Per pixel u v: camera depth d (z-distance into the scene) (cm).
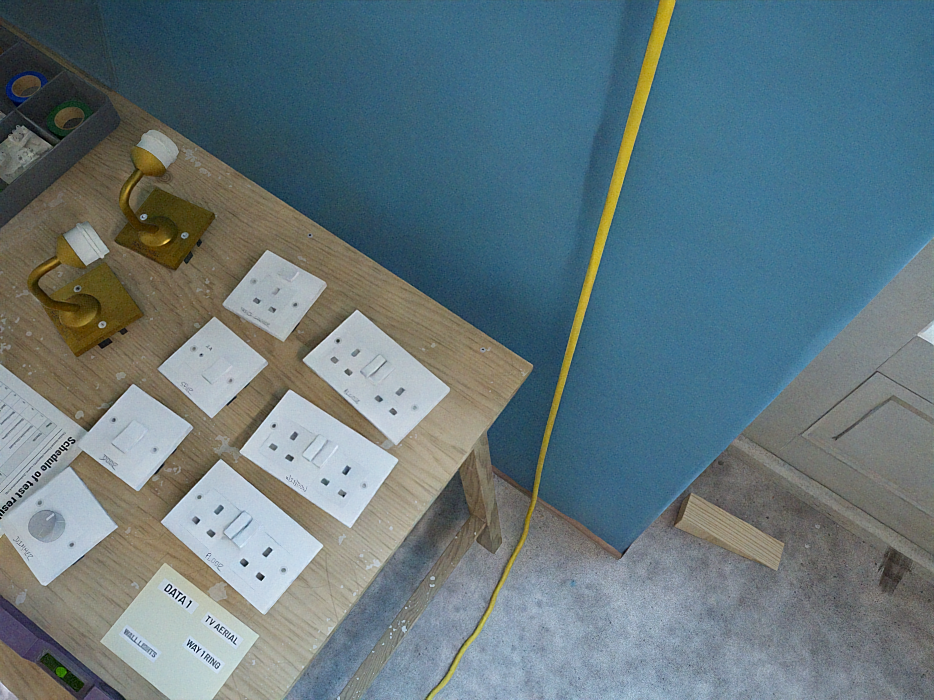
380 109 85.3
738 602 160.1
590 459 127.9
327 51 83.0
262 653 80.7
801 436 155.4
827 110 51.4
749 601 160.2
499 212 86.5
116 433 86.2
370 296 97.8
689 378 88.7
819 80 50.1
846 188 55.3
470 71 70.9
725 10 50.4
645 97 56.9
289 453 85.4
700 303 76.4
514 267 94.0
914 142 49.3
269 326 91.7
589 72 62.0
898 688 153.6
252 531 81.3
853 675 154.6
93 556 84.6
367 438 90.2
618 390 102.1
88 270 99.1
